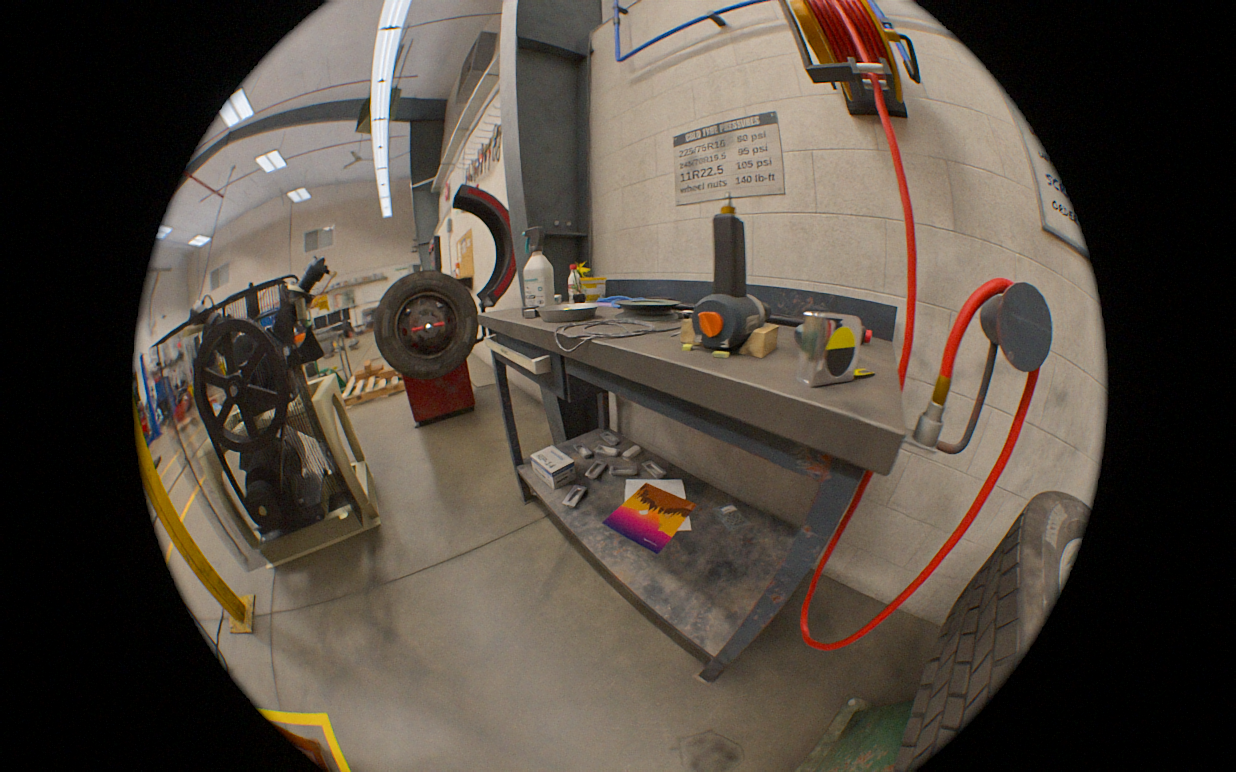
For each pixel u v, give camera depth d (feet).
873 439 0.584
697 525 2.905
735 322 1.073
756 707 1.323
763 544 2.539
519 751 0.964
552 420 5.313
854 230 1.743
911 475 1.753
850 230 1.771
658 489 3.504
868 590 2.096
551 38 2.522
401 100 11.487
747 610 1.869
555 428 5.345
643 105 2.792
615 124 3.260
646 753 1.040
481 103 7.653
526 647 2.086
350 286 29.125
